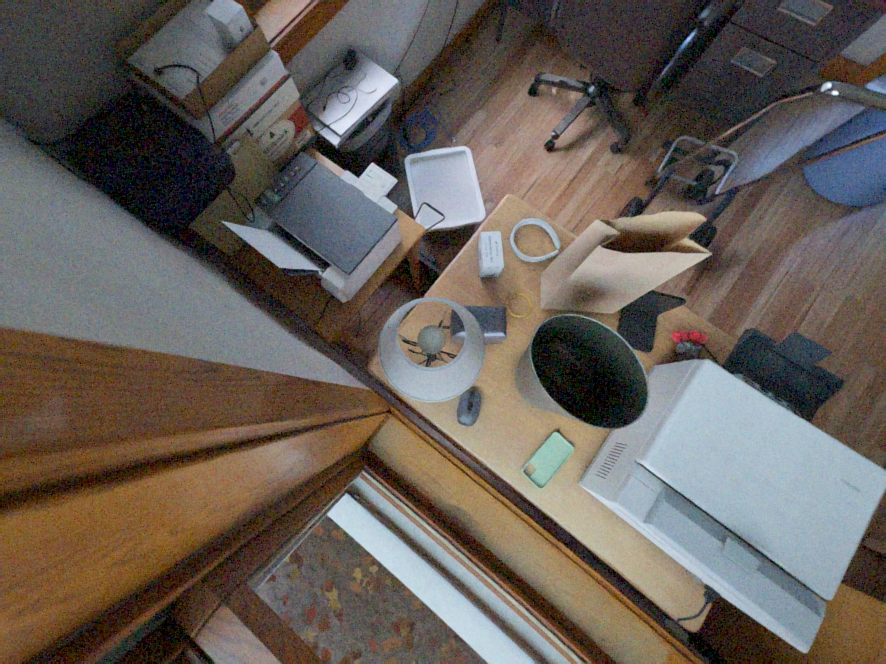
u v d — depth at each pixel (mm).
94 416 130
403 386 746
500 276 1042
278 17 1221
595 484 837
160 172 879
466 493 888
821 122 1997
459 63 2123
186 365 226
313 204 1059
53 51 845
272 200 1064
